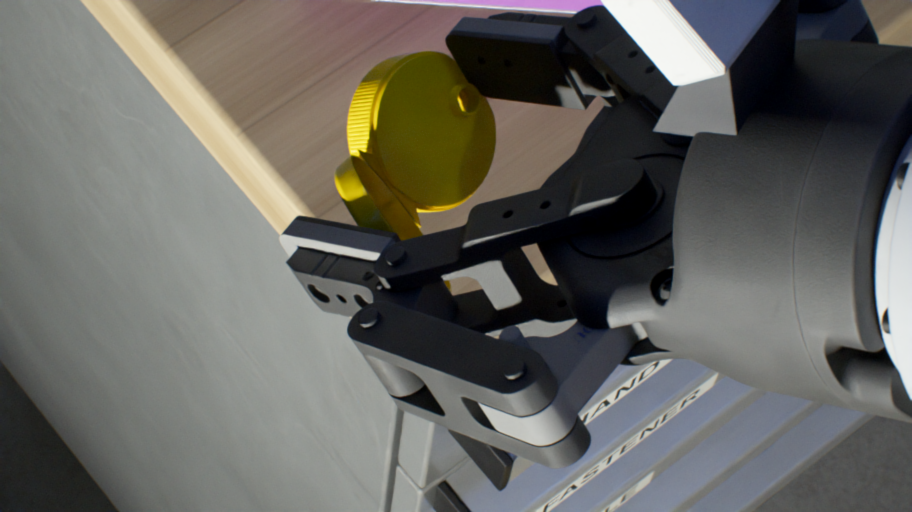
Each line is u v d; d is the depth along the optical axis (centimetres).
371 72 59.8
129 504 151.7
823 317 45.4
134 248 106.7
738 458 117.1
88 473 165.7
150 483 140.4
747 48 45.4
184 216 95.6
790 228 45.5
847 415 134.6
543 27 57.6
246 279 93.4
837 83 46.5
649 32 44.8
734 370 48.7
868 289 45.0
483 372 49.0
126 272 111.1
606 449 93.4
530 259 80.3
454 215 80.8
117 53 89.3
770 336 46.7
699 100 46.5
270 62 82.8
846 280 44.7
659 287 49.1
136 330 117.2
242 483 117.9
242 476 116.9
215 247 94.5
